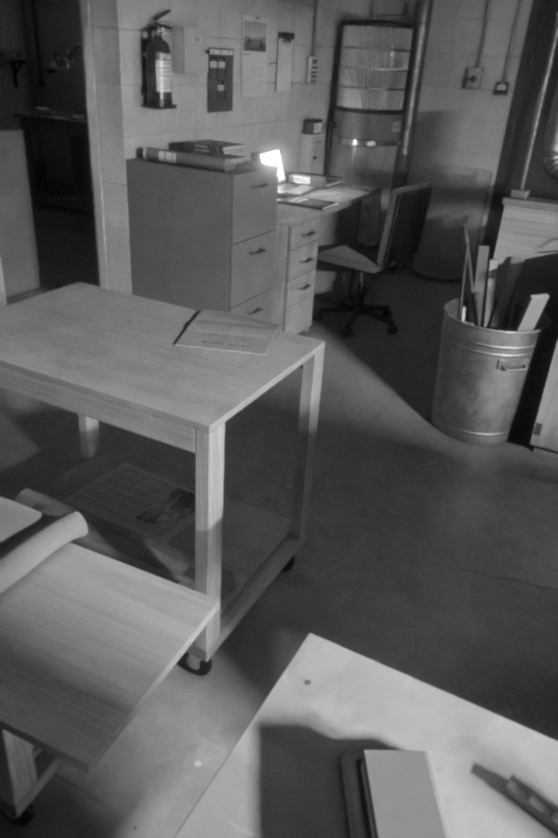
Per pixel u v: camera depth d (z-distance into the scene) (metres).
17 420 3.113
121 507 2.274
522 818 0.681
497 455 3.073
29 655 1.369
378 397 3.534
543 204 3.070
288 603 2.172
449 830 0.666
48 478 2.716
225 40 3.889
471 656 2.024
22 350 1.766
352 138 5.036
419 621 2.136
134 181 3.438
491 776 0.718
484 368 2.965
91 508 2.260
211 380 1.670
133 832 1.526
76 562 1.617
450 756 0.735
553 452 3.065
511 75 5.215
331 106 5.295
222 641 1.850
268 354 1.835
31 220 4.573
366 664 0.837
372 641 2.051
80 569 1.596
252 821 0.662
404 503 2.698
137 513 2.249
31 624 1.440
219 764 1.676
